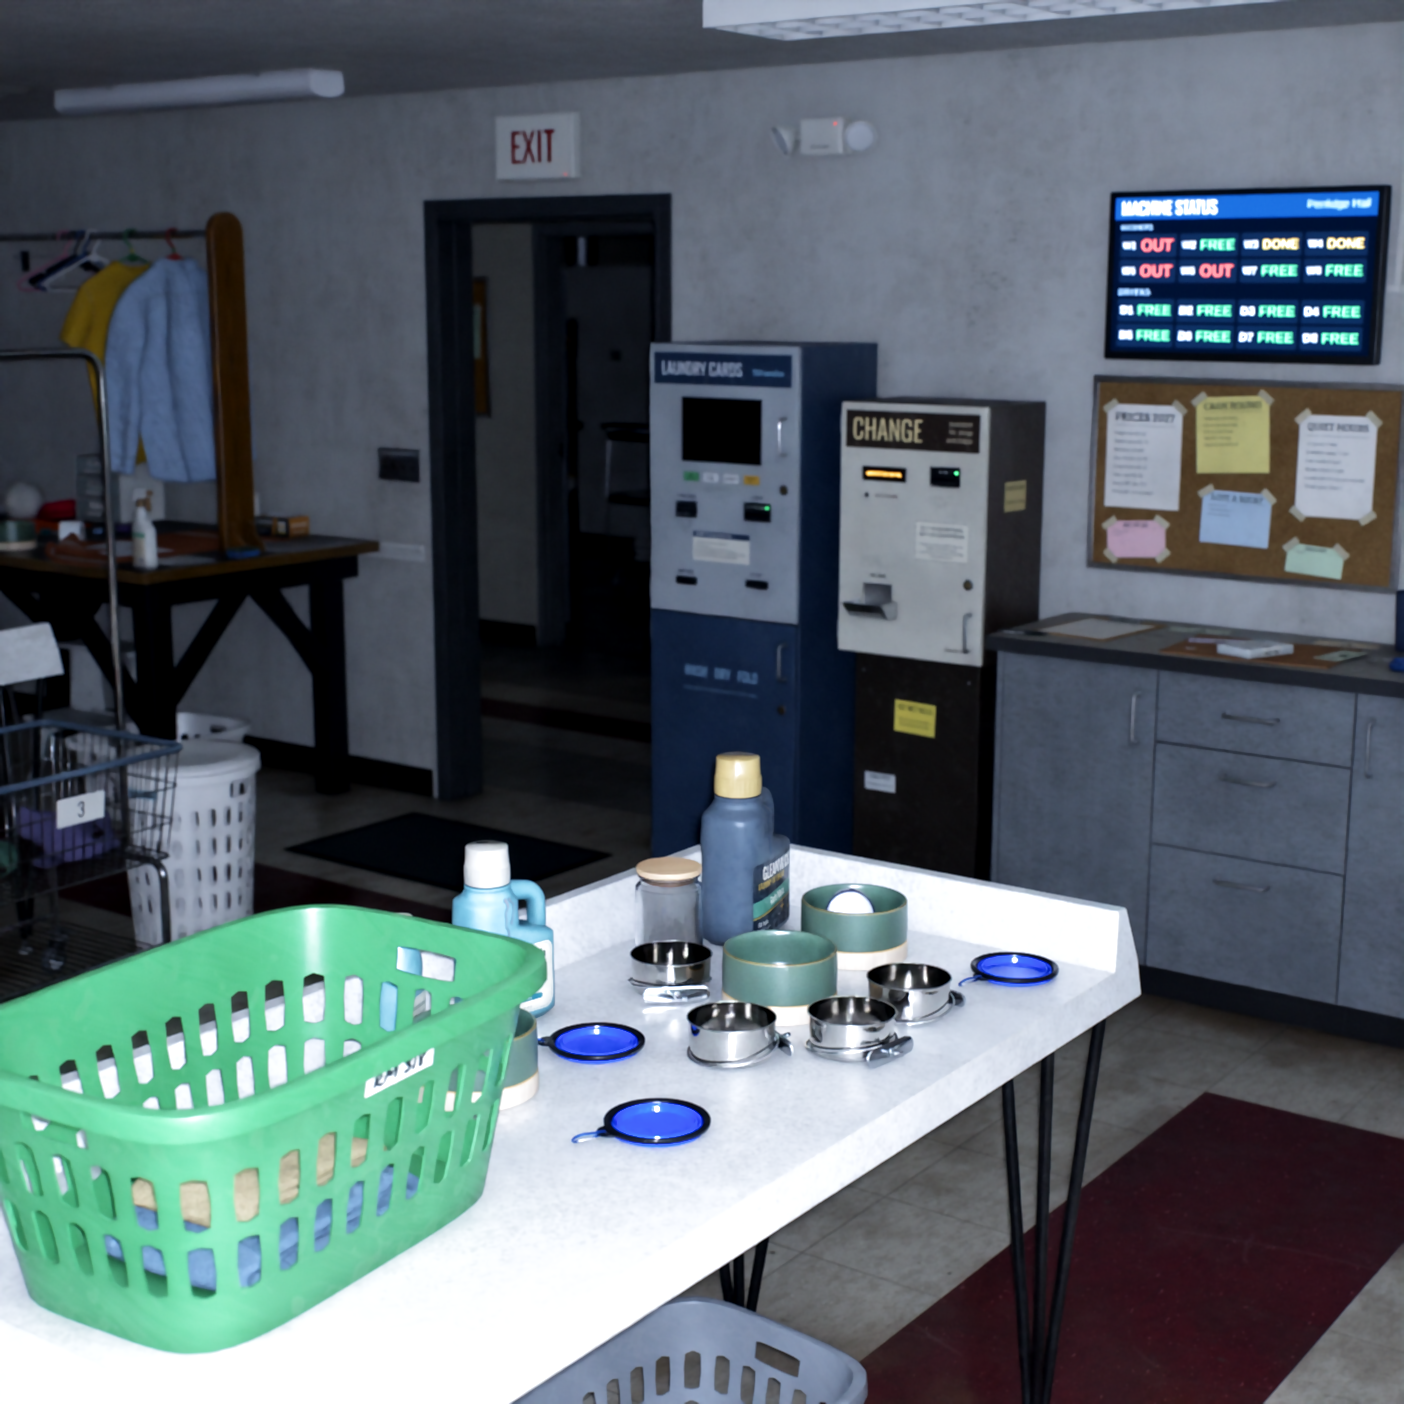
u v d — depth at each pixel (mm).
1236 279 5301
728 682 5988
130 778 5447
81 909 6077
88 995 2191
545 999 2836
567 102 6563
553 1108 2530
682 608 6045
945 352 5904
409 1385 1893
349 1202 2155
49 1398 1770
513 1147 2416
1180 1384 3461
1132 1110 4611
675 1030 2796
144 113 7750
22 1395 1792
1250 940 5098
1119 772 5237
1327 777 4915
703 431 5893
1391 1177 4267
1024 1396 3236
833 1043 2678
